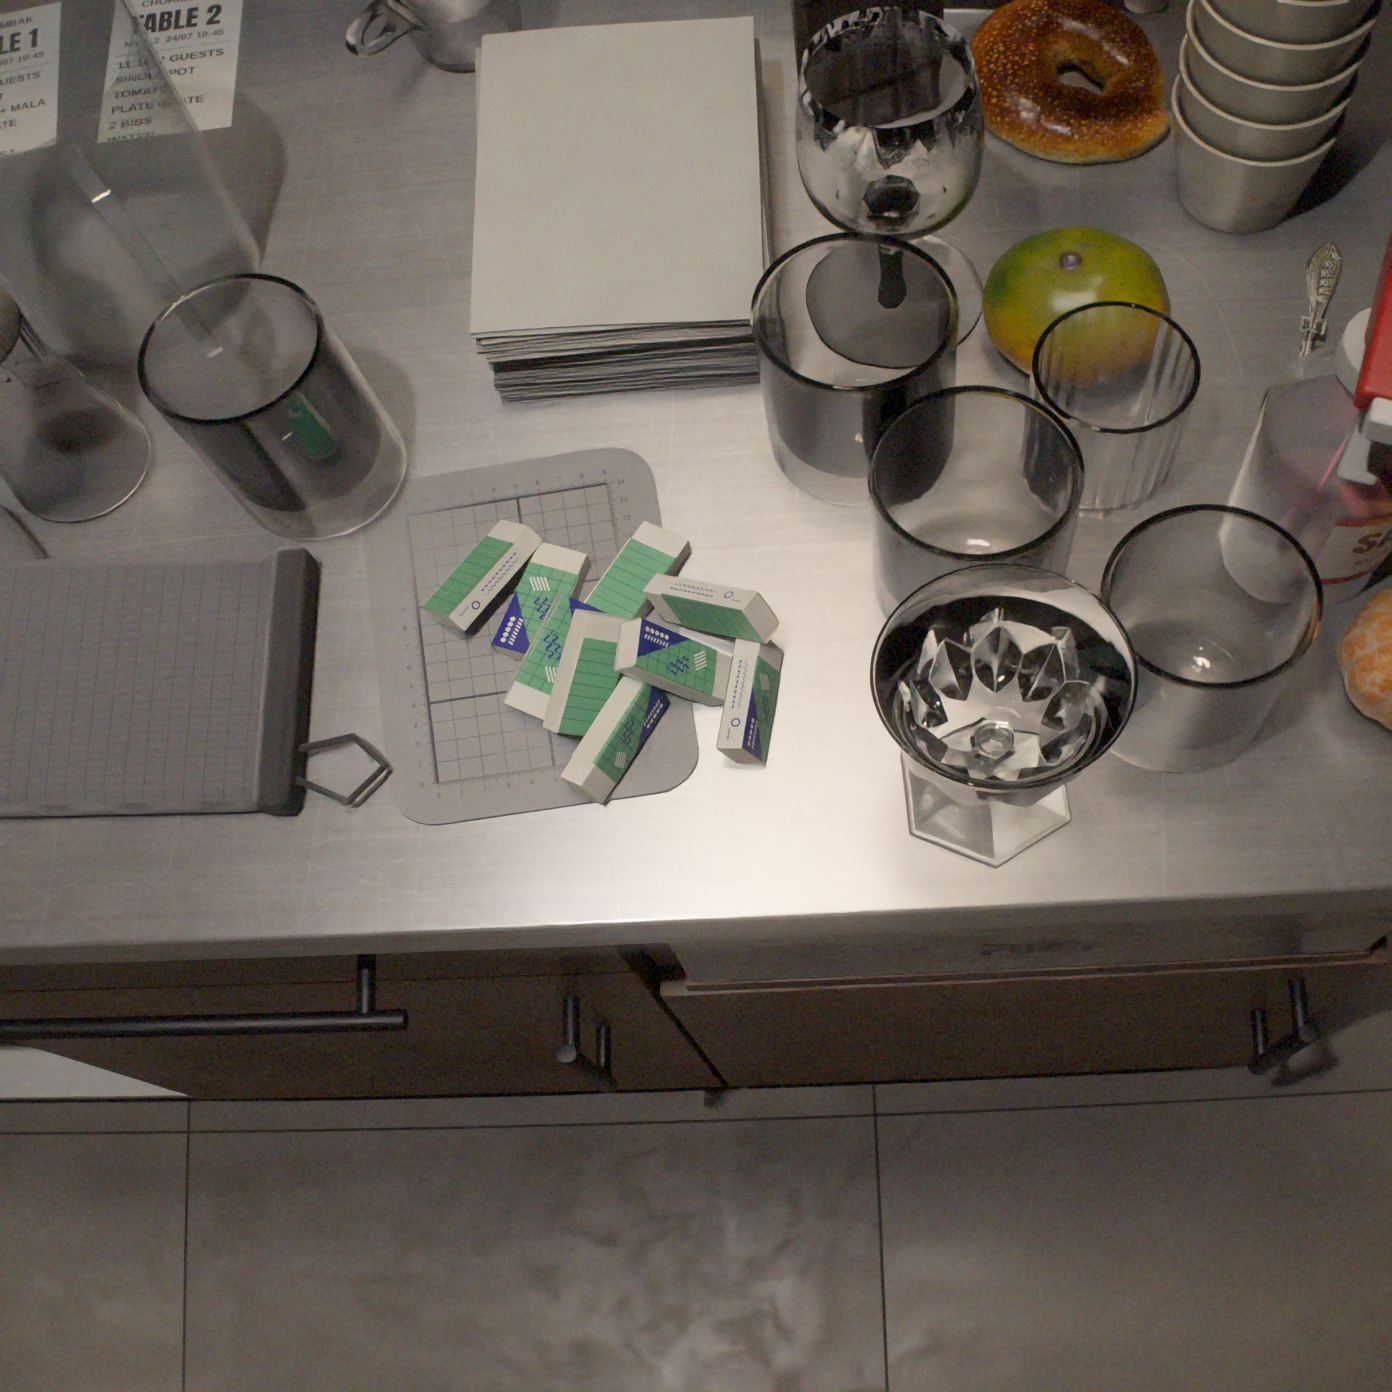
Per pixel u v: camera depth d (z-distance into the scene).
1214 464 0.840
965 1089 1.651
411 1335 1.652
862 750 0.823
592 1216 1.662
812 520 0.858
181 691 0.852
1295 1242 1.571
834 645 0.839
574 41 0.878
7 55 1.011
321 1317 1.667
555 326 0.831
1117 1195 1.605
